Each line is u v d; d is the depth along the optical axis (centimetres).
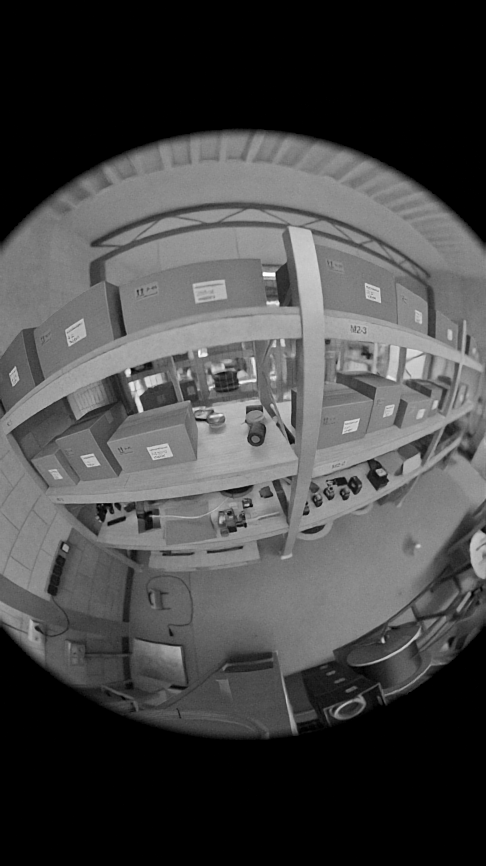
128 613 85.2
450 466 166.8
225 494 131.5
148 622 83.0
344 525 161.8
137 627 74.5
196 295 43.0
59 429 92.5
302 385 54.5
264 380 121.3
